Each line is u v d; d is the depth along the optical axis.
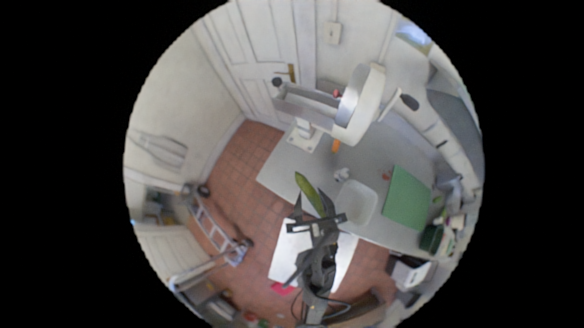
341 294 0.893
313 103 0.373
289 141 0.523
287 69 0.590
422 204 0.392
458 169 0.283
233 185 1.426
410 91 0.302
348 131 0.257
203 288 0.613
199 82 0.676
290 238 0.572
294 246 0.557
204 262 0.430
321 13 0.163
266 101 1.080
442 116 0.235
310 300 0.131
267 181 0.495
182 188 0.974
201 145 1.173
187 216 1.300
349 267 1.039
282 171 0.504
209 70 0.686
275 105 0.374
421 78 0.201
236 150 1.577
